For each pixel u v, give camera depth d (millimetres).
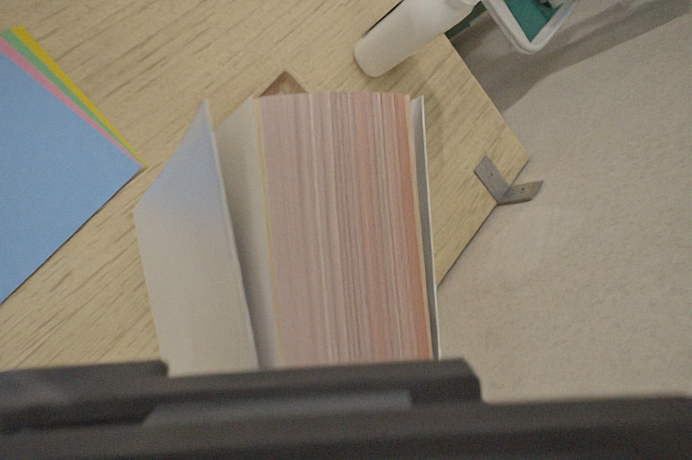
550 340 282
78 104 288
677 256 267
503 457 58
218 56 333
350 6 389
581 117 478
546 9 590
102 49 298
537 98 603
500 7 554
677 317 238
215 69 331
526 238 380
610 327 260
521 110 609
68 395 75
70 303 279
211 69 330
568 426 57
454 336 346
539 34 584
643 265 278
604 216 336
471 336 333
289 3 363
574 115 493
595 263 306
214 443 58
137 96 306
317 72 369
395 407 64
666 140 355
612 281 285
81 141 286
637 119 405
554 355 271
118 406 74
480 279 379
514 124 588
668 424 58
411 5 315
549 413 60
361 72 389
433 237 410
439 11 311
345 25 385
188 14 326
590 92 509
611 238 314
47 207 275
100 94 296
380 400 72
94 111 293
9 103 271
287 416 63
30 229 271
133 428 63
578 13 770
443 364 78
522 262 359
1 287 263
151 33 313
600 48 587
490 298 352
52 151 279
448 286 404
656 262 274
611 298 275
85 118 289
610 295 277
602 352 252
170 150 312
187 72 322
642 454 58
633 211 319
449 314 372
